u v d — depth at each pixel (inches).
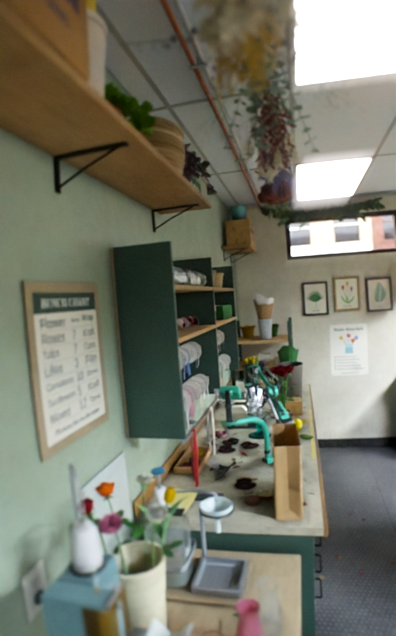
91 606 27.70
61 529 41.96
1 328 35.86
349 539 102.86
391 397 163.79
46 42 26.07
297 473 56.06
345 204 160.72
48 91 30.95
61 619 28.44
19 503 35.95
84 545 31.35
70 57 28.80
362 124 89.09
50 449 41.19
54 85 30.16
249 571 50.55
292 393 119.88
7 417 35.68
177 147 58.97
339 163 117.03
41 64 27.14
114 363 58.49
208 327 77.50
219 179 128.64
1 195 36.54
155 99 72.65
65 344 45.70
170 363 57.90
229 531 56.95
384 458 152.60
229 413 68.93
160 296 57.67
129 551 44.73
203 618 43.27
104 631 30.68
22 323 38.89
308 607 54.82
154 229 78.46
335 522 112.04
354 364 166.66
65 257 47.33
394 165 121.42
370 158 112.58
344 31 54.14
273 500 63.10
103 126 38.82
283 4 22.42
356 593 82.48
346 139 98.45
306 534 54.31
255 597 46.09
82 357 49.21
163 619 41.29
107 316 57.31
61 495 42.71
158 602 40.44
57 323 44.39
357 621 74.78
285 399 89.90
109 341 57.42
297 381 119.79
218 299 111.82
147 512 38.05
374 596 80.95
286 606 44.09
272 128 48.29
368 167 121.34
